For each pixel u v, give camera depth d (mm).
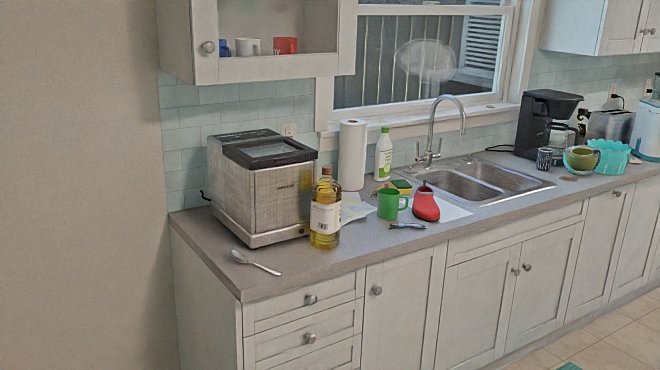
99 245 1858
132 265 1947
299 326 1693
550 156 2512
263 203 1651
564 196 2250
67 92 1660
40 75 1606
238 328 1562
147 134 1835
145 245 1952
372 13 2273
